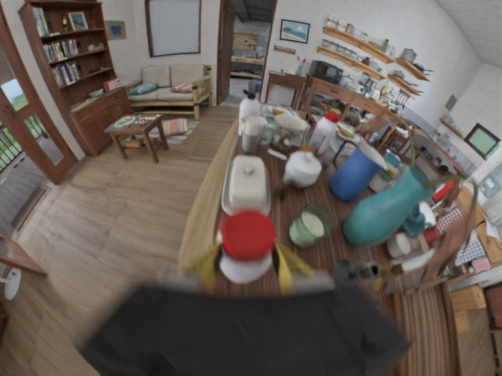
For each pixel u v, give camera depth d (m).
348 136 0.708
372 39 1.296
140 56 1.671
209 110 2.409
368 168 0.298
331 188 0.405
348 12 1.085
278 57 1.850
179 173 1.339
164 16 1.238
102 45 0.829
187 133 1.811
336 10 1.110
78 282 0.525
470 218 0.053
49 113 0.627
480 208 0.477
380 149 2.680
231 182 0.300
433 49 0.942
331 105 2.079
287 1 1.135
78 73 0.757
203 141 1.734
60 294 0.405
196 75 1.929
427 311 0.173
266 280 0.236
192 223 0.285
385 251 0.295
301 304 0.051
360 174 0.318
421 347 0.118
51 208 0.741
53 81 0.480
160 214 1.035
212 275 0.104
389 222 0.205
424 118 2.004
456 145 1.596
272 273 0.246
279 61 1.901
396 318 0.176
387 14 0.893
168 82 1.972
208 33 1.549
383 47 1.269
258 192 0.291
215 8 1.237
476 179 0.610
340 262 0.266
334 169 0.483
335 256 0.279
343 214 0.357
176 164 1.413
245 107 0.420
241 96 3.206
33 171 0.889
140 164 1.340
